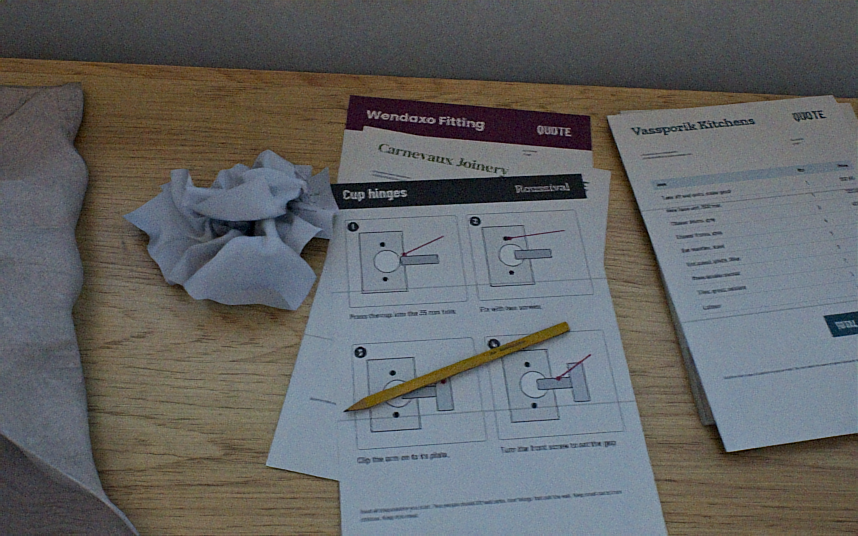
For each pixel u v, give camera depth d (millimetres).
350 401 567
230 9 730
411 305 608
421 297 612
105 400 561
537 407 572
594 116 714
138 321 593
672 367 595
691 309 610
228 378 574
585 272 630
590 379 585
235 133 685
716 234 646
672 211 655
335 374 577
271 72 721
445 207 654
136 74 712
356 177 666
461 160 680
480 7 724
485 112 709
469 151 686
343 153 679
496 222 650
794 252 641
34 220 574
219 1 723
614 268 636
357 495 535
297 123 694
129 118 687
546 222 652
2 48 777
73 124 659
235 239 581
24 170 630
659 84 805
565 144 696
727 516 542
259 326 595
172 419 557
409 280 619
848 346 601
